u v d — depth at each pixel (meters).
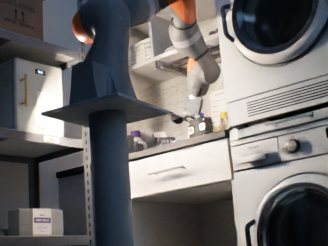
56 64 2.910
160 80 3.439
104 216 1.913
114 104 1.947
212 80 2.639
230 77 2.412
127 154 2.011
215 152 2.407
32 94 2.615
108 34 2.042
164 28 3.246
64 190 3.003
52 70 2.739
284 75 2.244
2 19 2.554
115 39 2.049
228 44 2.443
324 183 2.026
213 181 2.392
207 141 2.438
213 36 2.865
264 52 2.264
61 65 2.917
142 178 2.656
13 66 2.590
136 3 2.242
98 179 1.952
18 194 2.843
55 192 3.019
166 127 3.410
